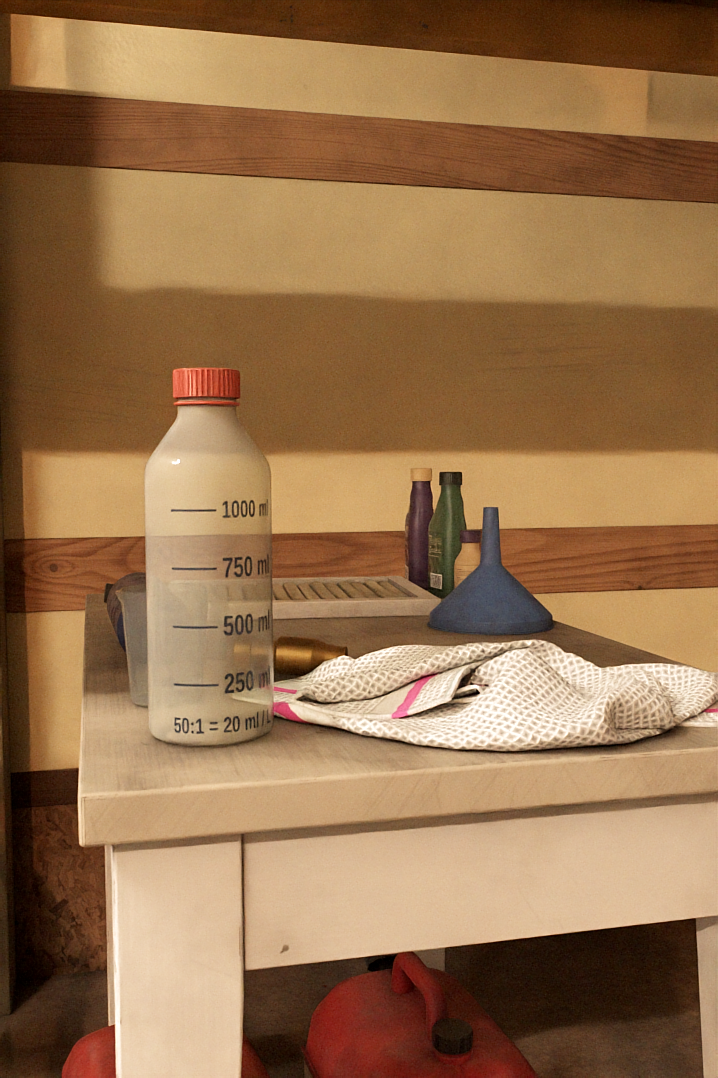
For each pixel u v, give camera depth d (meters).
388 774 0.701
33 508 2.059
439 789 0.710
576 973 2.123
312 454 2.181
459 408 2.249
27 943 2.111
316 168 2.142
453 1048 1.306
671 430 2.368
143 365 2.090
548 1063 1.806
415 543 1.689
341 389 2.187
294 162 2.131
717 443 2.397
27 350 2.038
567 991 2.051
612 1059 1.817
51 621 2.082
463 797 0.714
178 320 2.100
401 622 1.358
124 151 2.053
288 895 0.717
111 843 0.662
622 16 1.846
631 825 0.775
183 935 0.696
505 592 1.287
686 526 2.388
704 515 2.402
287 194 2.134
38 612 2.075
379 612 1.407
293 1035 1.899
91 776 0.693
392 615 1.409
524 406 2.283
